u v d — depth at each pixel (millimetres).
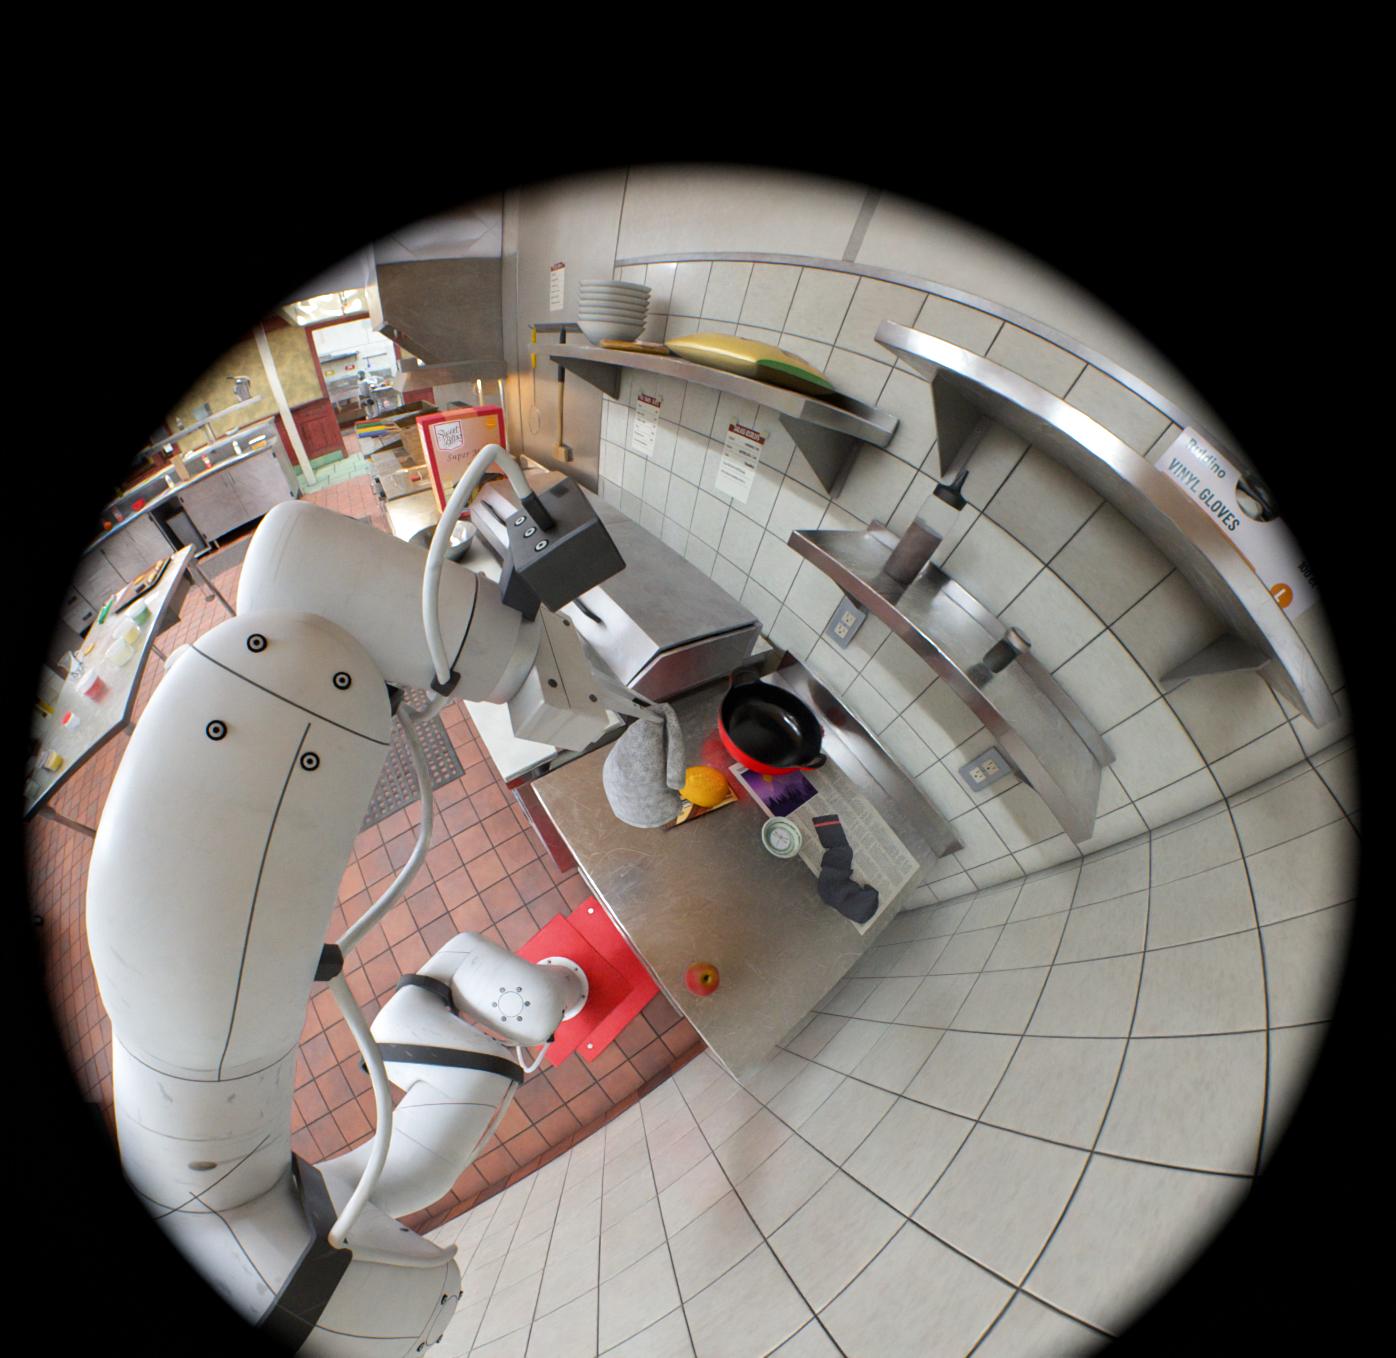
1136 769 418
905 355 229
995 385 182
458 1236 654
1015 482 355
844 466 550
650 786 387
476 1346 249
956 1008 542
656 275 422
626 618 698
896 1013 672
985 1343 92
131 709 501
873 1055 599
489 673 171
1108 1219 115
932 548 442
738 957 649
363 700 87
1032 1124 255
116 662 472
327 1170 143
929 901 1020
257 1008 65
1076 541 337
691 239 306
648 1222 481
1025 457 318
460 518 1087
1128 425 172
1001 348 220
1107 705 423
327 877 83
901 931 1020
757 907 696
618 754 383
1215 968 186
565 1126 1117
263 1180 65
